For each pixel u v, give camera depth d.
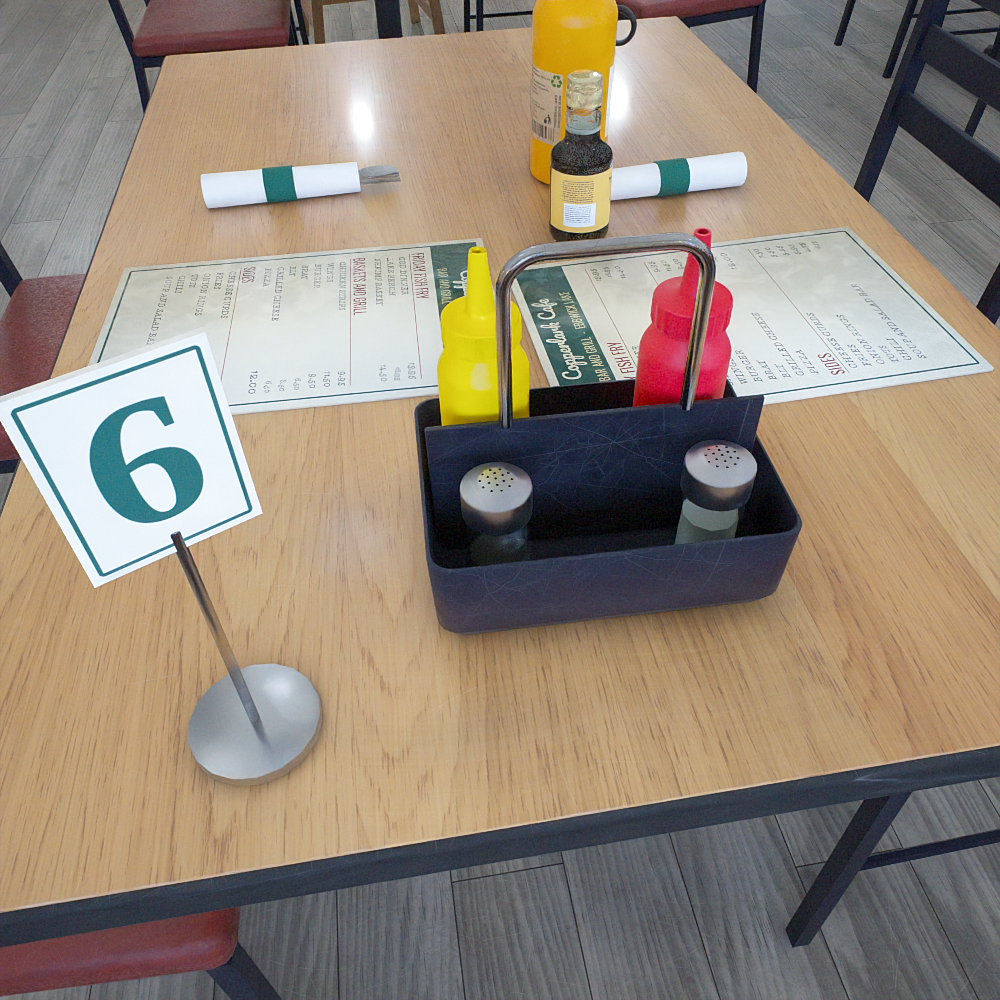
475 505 0.433
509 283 0.398
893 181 2.536
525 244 0.800
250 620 0.495
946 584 0.501
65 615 0.501
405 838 0.401
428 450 0.466
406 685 0.461
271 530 0.545
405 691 0.458
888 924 1.071
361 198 0.877
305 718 0.439
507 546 0.482
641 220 0.828
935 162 2.621
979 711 0.441
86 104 3.148
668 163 0.844
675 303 0.456
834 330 0.683
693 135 0.969
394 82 1.113
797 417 0.612
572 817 0.408
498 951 1.060
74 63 3.478
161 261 0.795
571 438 0.473
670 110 1.023
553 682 0.460
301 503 0.562
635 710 0.446
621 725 0.440
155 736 0.443
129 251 0.810
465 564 0.517
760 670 0.462
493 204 0.860
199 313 0.724
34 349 1.192
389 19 2.632
